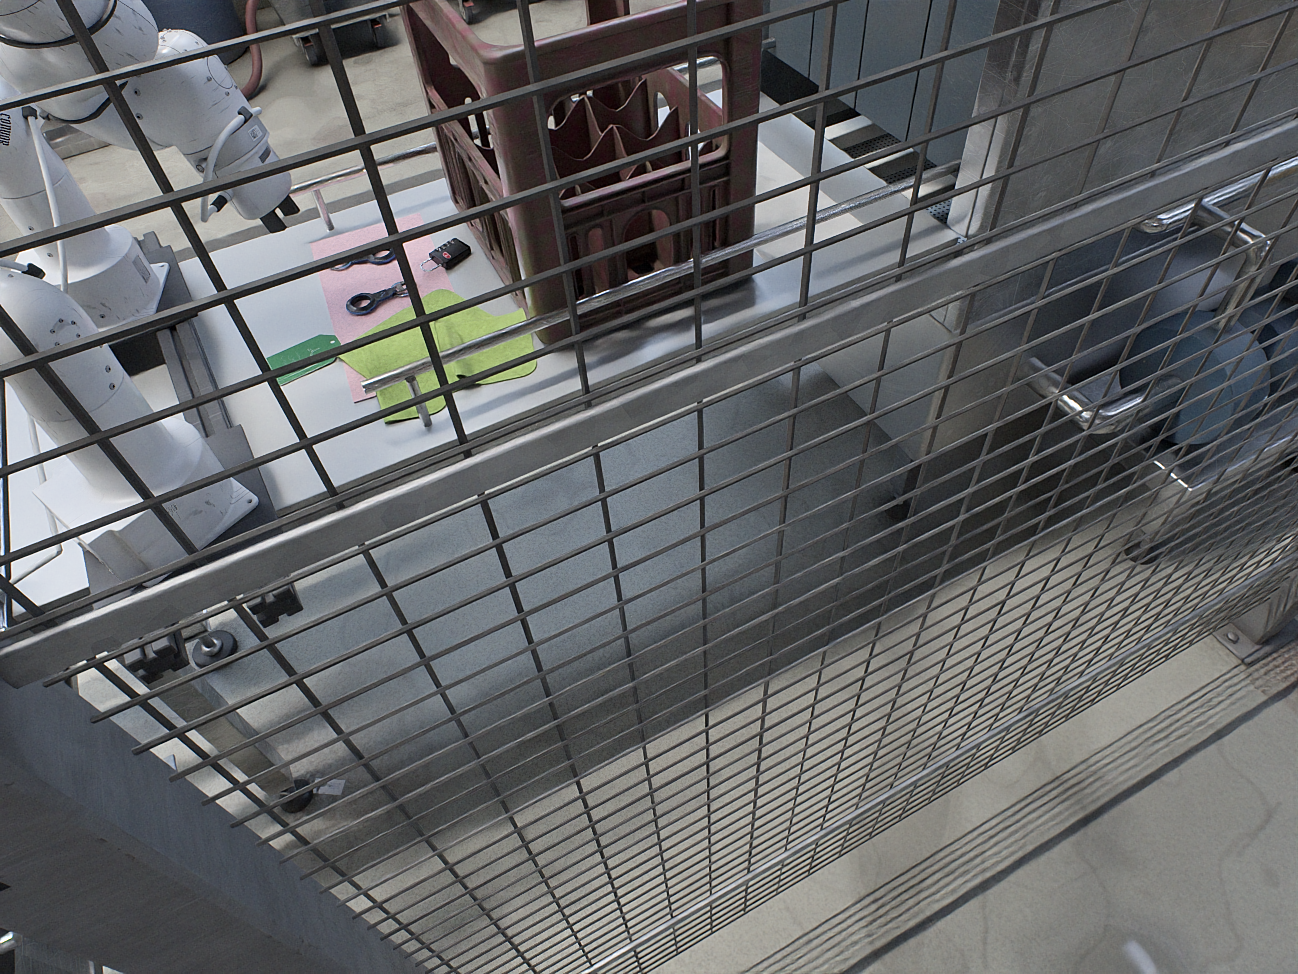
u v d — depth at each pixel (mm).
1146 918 1189
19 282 654
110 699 1512
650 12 818
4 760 277
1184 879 1217
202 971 436
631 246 288
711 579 1590
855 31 1203
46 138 2833
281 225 856
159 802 374
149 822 357
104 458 748
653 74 1154
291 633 340
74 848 319
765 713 654
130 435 751
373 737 1434
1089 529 1606
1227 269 1521
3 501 958
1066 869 1236
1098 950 1168
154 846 352
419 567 1651
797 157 1303
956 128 322
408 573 1643
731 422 1840
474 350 952
